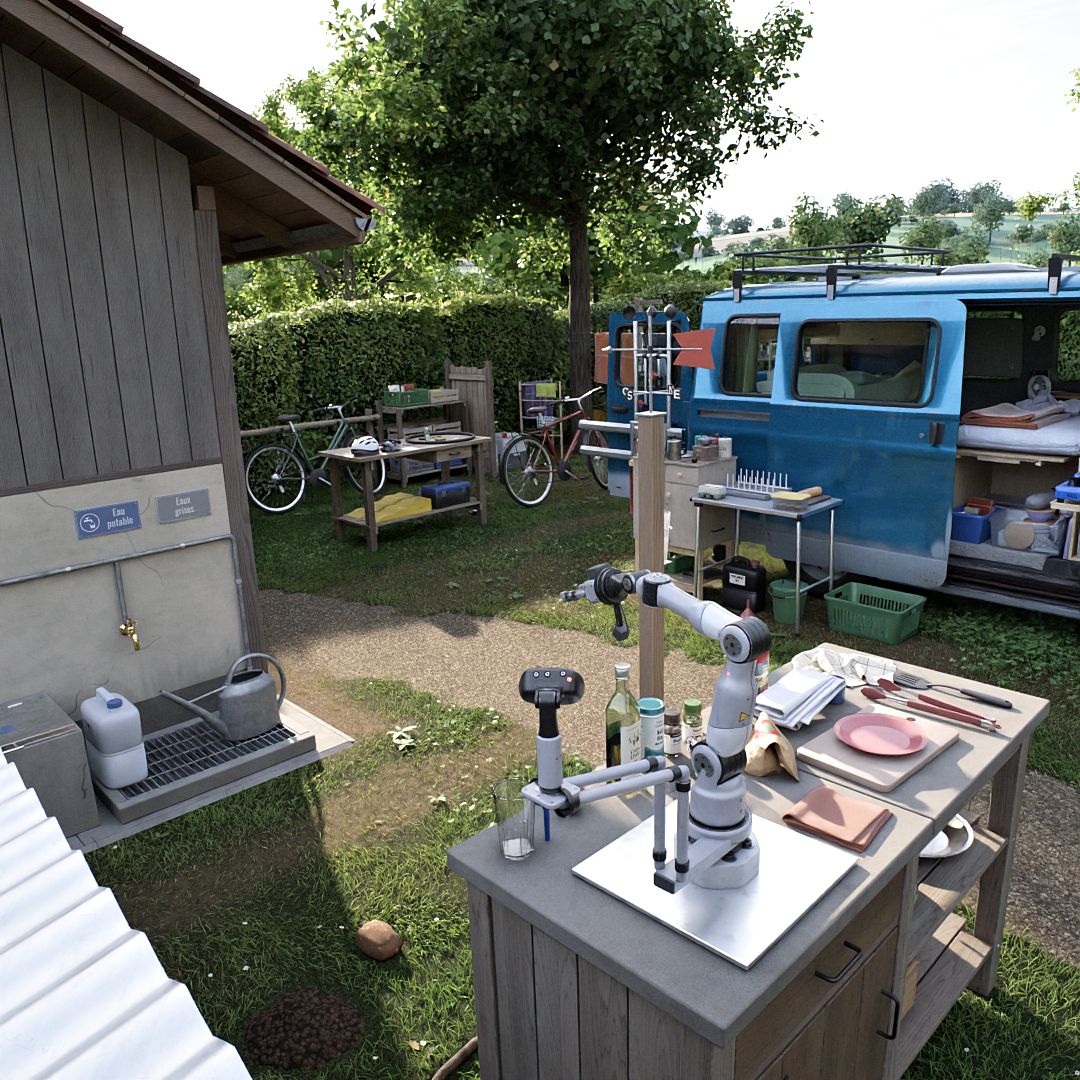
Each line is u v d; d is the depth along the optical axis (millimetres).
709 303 5796
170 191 3543
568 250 11938
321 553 7057
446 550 7020
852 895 1447
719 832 1450
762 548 6754
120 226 3430
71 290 3347
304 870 2975
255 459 9251
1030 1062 2074
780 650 4731
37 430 3339
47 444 3372
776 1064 1405
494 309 11253
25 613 3410
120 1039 563
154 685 3825
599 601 1632
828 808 1690
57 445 3417
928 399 4699
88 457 3488
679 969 1299
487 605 5661
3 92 3070
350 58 7982
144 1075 549
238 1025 2303
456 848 1622
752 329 5678
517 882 1518
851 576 5352
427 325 10519
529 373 11778
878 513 5010
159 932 2674
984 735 1966
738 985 1262
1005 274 4664
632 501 5820
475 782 3516
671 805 1717
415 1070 2150
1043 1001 2273
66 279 3326
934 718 2058
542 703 1133
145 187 3472
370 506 6979
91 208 3346
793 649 4735
